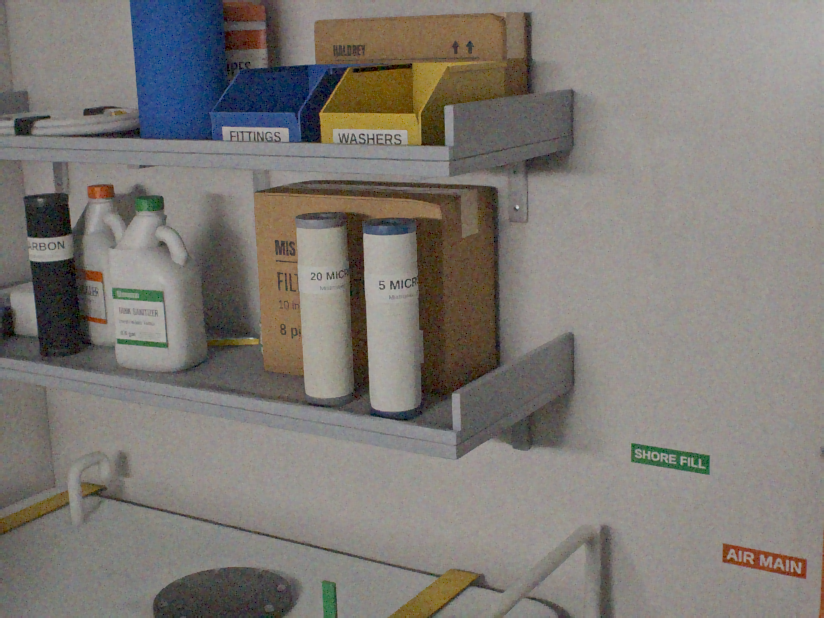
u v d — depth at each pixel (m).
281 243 1.674
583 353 1.658
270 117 1.470
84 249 1.880
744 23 1.452
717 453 1.585
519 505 1.764
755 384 1.538
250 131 1.495
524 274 1.681
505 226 1.681
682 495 1.624
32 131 1.748
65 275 1.837
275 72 1.621
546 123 1.527
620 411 1.647
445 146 1.328
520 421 1.720
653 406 1.619
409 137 1.376
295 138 1.461
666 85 1.519
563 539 1.737
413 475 1.855
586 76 1.572
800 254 1.474
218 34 1.625
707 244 1.533
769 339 1.517
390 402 1.493
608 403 1.654
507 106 1.432
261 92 1.600
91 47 2.025
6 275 2.168
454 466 1.811
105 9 1.991
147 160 1.563
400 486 1.873
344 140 1.424
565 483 1.716
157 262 1.713
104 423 2.201
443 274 1.557
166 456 2.134
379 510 1.905
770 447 1.545
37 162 2.152
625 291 1.606
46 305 1.837
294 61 1.812
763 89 1.457
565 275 1.648
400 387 1.489
